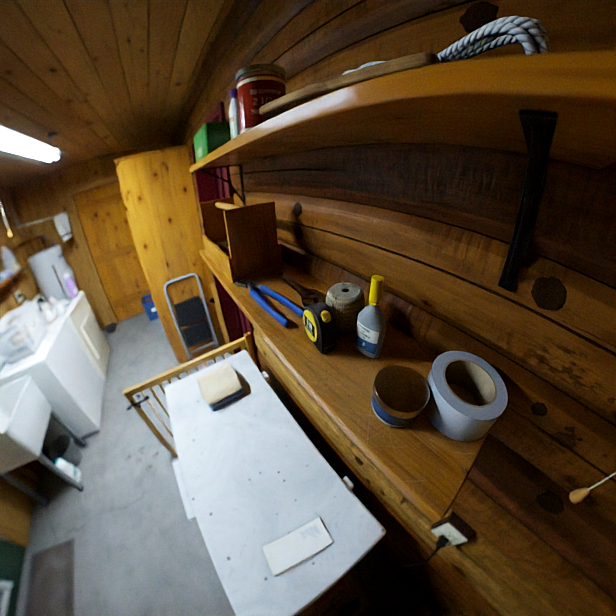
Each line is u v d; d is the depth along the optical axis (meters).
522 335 0.221
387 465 0.213
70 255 2.229
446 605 0.459
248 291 0.565
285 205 0.626
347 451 0.782
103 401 1.806
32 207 1.659
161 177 1.554
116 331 2.860
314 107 0.167
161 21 0.452
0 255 1.199
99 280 2.622
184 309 2.085
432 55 0.114
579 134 0.063
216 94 0.811
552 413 0.190
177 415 0.901
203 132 0.530
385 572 0.819
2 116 0.446
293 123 0.197
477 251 0.254
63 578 0.534
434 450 0.217
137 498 1.126
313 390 0.313
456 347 0.320
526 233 0.185
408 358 0.349
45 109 0.614
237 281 0.585
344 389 0.309
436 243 0.305
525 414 0.228
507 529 0.255
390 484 0.611
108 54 0.504
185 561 0.856
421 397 0.242
